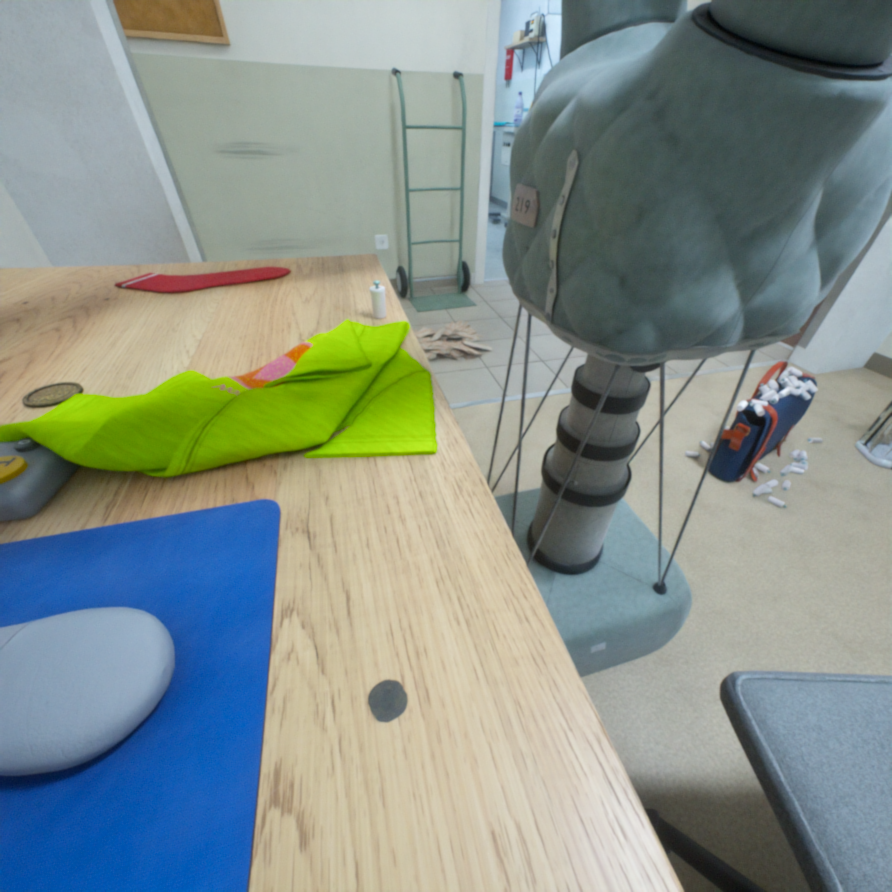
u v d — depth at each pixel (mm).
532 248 533
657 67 352
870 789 405
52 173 920
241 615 229
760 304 452
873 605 1067
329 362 427
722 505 1330
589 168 403
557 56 4090
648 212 377
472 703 199
